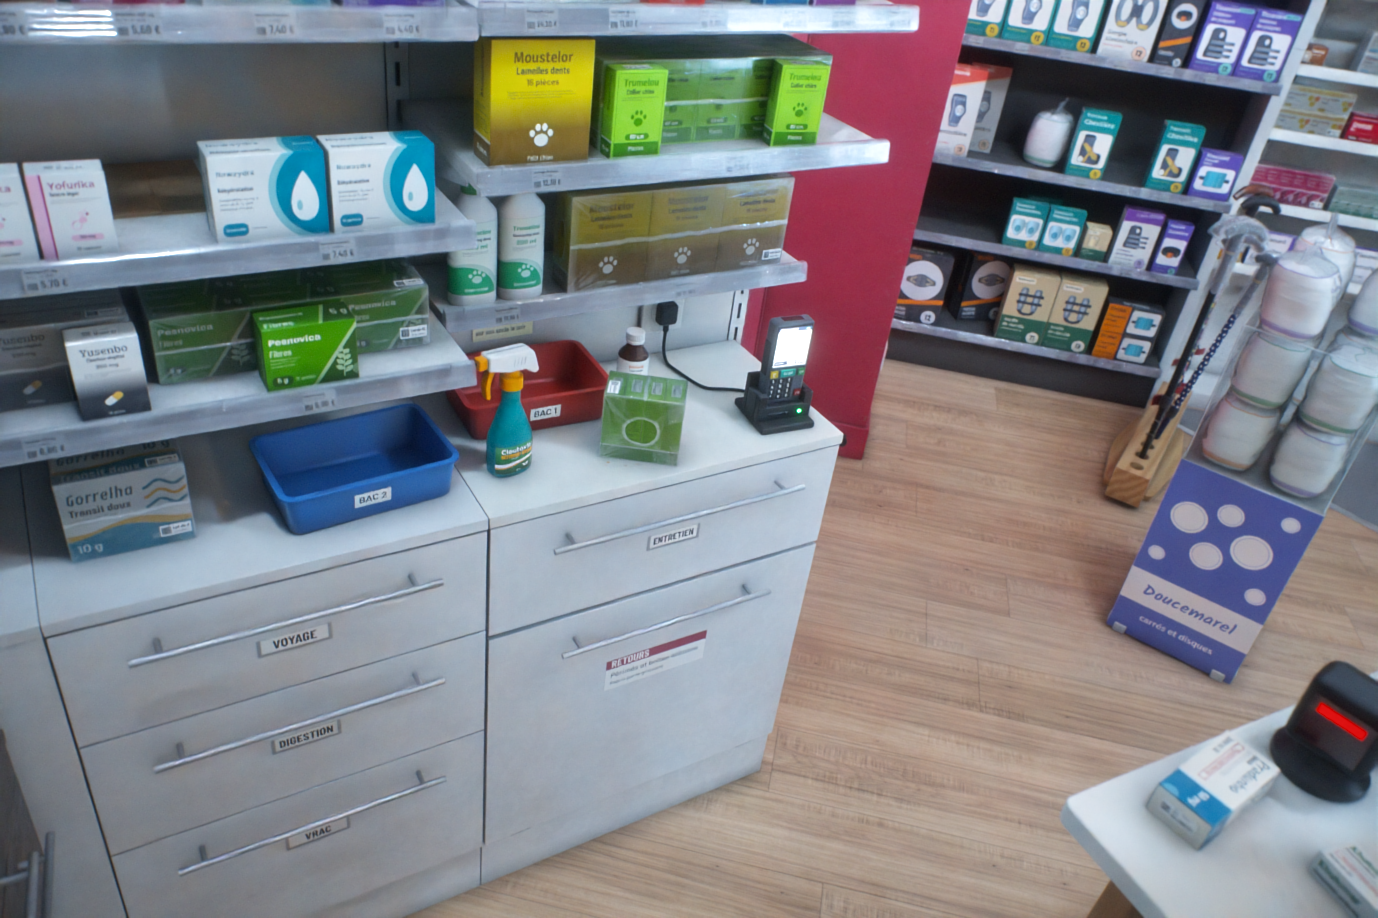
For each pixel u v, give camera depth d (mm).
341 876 1732
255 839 1585
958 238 3636
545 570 1592
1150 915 922
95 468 1277
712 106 1432
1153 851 960
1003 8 3244
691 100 1411
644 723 1937
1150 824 985
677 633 1842
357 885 1766
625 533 1588
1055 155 3491
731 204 1650
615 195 1532
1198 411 3875
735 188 1638
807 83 1441
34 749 1305
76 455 1293
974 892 2083
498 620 1598
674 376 1870
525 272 1526
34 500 1395
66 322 1170
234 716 1438
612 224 1556
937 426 3570
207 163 1107
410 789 1656
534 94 1249
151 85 1298
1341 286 2377
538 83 1244
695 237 1648
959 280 3873
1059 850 2190
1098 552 3078
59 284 1075
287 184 1161
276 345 1253
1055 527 3157
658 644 1831
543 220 1503
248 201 1149
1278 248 3585
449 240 1280
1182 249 3520
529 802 1887
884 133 2800
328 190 1200
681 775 2120
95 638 1265
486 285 1505
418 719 1625
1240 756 1018
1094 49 3350
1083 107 3378
